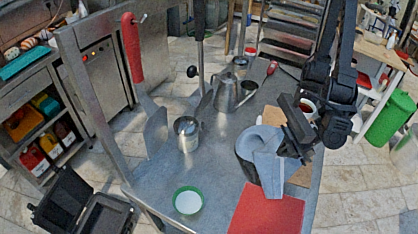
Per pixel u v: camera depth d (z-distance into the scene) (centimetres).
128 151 163.4
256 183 53.1
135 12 32.4
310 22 153.3
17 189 125.9
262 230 43.4
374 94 139.8
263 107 75.6
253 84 81.5
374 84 151.6
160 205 48.0
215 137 64.6
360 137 165.8
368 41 138.3
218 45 312.8
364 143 174.0
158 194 50.1
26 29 120.2
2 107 80.7
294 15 173.4
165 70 224.7
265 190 48.7
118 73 163.2
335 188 140.8
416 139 126.4
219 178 54.2
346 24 40.0
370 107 216.5
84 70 27.5
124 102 183.2
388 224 113.4
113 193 135.5
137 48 31.5
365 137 178.3
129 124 185.4
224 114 72.2
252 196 49.8
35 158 115.4
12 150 96.7
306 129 36.6
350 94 39.6
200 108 62.8
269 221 44.9
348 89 39.7
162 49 205.1
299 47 192.6
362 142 175.0
